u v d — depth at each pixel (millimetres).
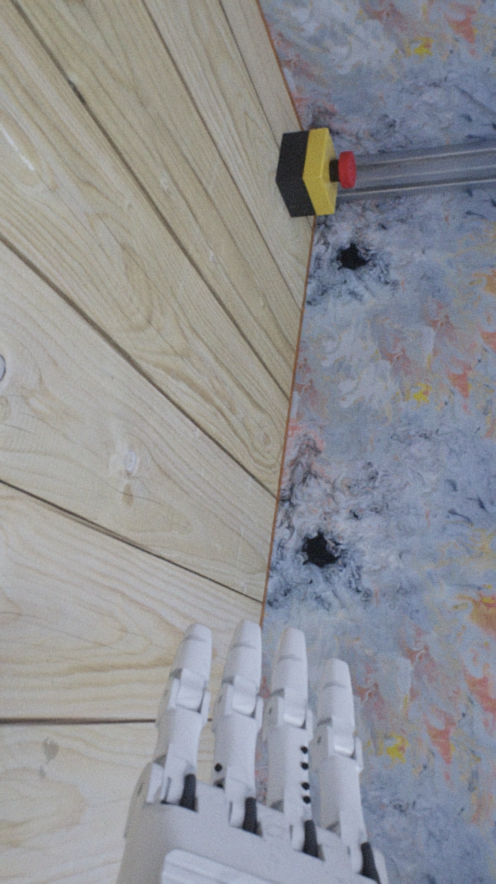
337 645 763
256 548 782
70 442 450
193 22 602
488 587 734
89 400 469
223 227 673
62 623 447
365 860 216
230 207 688
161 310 560
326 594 785
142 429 537
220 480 682
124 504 515
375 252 914
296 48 784
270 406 815
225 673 261
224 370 684
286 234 854
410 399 831
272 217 805
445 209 902
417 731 710
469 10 714
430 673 724
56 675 443
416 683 725
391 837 686
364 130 884
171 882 169
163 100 555
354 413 848
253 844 196
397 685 730
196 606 637
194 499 627
